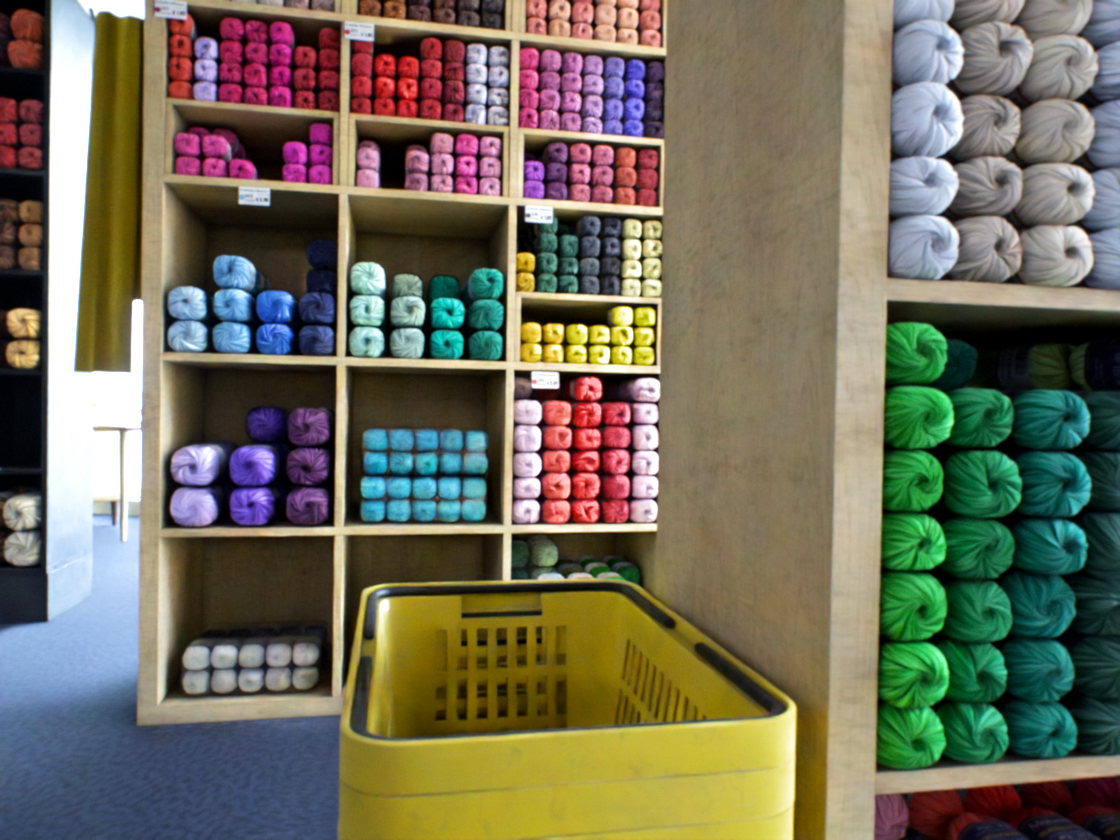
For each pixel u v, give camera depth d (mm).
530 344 1782
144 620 1631
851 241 572
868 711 581
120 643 2183
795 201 634
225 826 1252
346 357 1701
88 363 1763
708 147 813
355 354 1713
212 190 1685
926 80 581
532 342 1799
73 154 2516
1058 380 734
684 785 513
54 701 1757
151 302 1623
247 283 1678
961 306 607
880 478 580
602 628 929
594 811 502
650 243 1831
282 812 1298
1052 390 610
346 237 1697
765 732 524
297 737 1590
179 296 1628
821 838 582
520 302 1773
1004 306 603
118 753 1504
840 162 570
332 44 1693
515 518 1783
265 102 1672
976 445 599
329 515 1802
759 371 692
